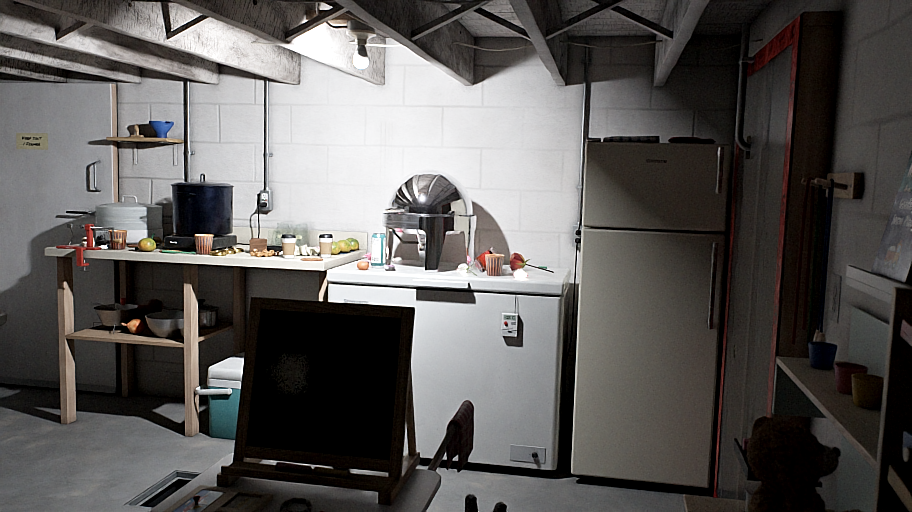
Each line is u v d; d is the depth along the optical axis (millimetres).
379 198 3959
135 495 3001
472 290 3278
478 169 3844
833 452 977
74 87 4163
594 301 3140
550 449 3259
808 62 1988
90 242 3621
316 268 3398
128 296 4237
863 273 1396
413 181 3430
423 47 2786
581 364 3176
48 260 4300
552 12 2748
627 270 3102
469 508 2237
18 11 2678
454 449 2192
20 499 2936
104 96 4134
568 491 3157
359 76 3574
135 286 4282
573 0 2952
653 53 3629
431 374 3329
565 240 3795
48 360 4363
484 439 3311
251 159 4074
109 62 3882
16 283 4354
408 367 1916
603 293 3130
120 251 3592
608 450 3189
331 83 3948
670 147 3023
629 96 3669
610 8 2503
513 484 3214
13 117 4254
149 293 4269
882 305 1578
